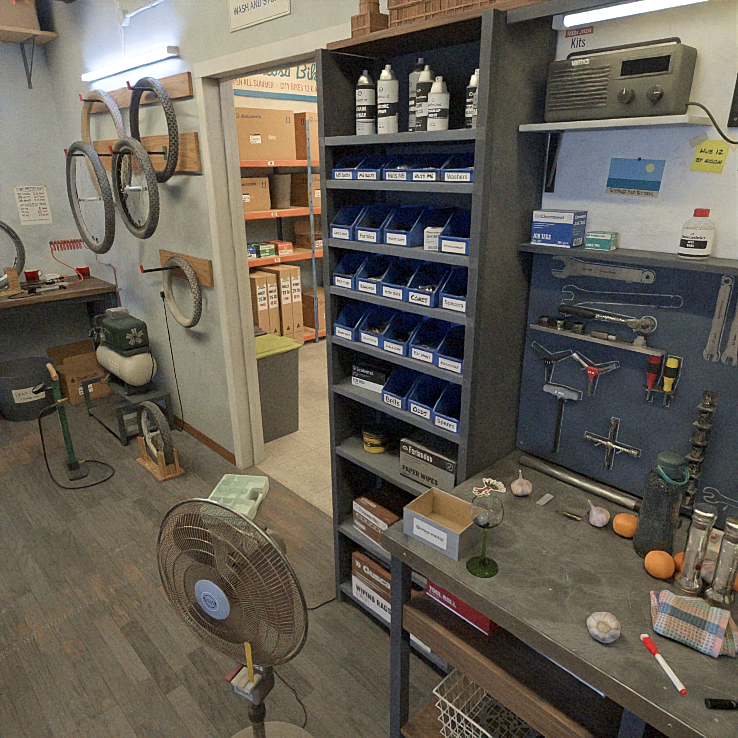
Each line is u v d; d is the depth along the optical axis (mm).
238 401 3153
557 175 1453
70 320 4487
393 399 1763
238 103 4995
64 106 3921
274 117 4714
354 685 1932
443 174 1401
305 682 1945
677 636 1044
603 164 1362
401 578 1413
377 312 1843
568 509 1459
